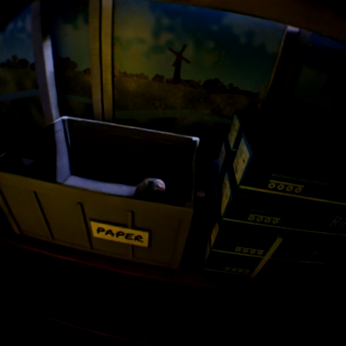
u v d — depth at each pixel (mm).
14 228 412
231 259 394
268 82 499
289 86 490
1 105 612
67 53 506
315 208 318
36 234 419
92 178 636
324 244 344
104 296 516
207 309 524
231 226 357
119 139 567
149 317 490
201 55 482
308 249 356
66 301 485
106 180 638
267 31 434
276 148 303
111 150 591
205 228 525
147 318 486
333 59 443
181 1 374
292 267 393
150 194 519
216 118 568
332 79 470
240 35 447
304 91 498
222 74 502
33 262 554
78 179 622
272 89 500
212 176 545
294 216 332
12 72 545
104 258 424
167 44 476
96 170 640
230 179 347
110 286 542
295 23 370
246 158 301
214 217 415
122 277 570
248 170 294
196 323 490
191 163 572
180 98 548
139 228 359
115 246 402
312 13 352
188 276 418
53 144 519
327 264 379
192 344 446
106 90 548
